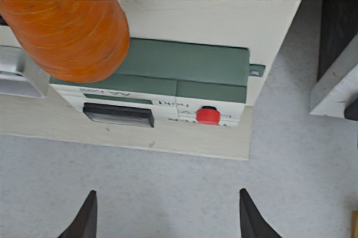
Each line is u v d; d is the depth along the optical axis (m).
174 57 0.397
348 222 0.575
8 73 0.545
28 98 0.592
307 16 0.626
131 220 0.585
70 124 0.584
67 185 0.596
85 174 0.598
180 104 0.414
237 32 0.370
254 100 0.556
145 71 0.396
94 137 0.580
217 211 0.583
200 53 0.397
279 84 0.611
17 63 0.459
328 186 0.584
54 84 0.397
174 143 0.575
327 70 0.513
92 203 0.255
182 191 0.589
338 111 0.559
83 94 0.420
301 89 0.608
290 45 0.620
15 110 0.590
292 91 0.608
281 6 0.319
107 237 0.582
